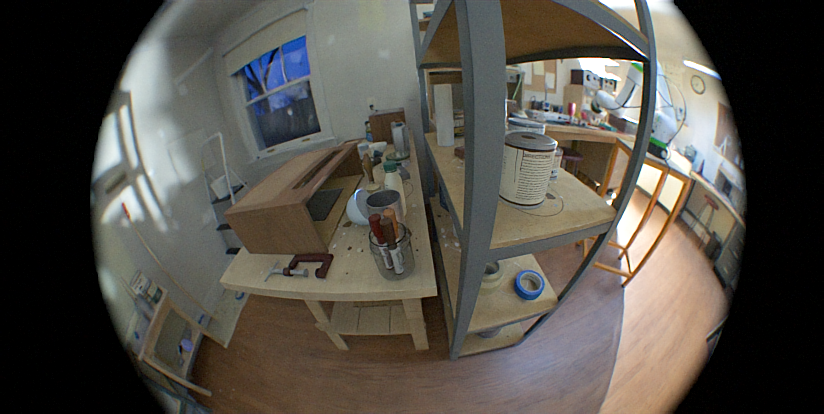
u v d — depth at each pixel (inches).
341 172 29.67
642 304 23.76
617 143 27.77
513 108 35.94
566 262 44.00
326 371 27.76
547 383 20.81
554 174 15.48
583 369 19.90
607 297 30.92
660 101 14.43
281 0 27.14
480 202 8.45
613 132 36.79
